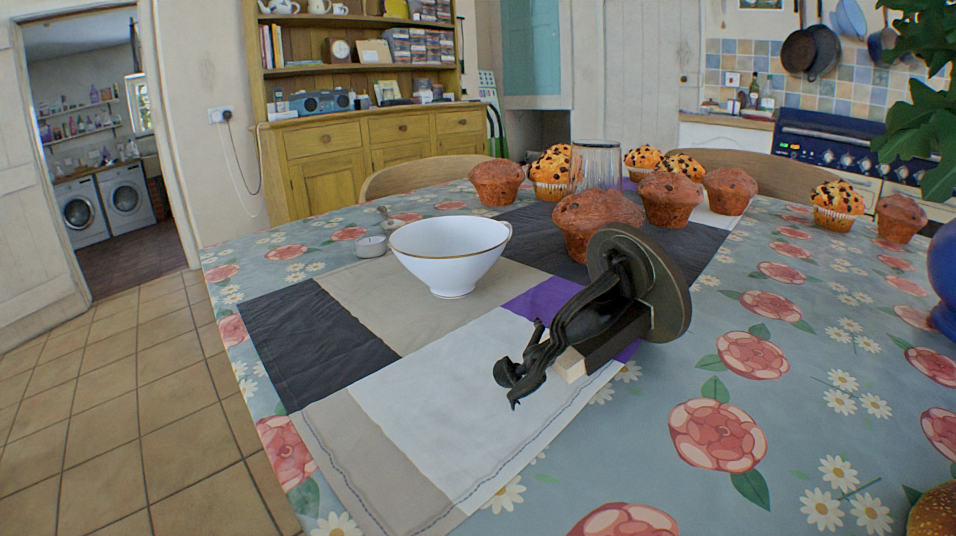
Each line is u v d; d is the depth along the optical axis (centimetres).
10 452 75.7
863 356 18.7
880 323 21.5
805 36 132.2
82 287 184.9
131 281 226.1
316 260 42.6
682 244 40.7
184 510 75.4
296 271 39.9
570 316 20.5
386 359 24.9
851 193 39.1
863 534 8.7
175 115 158.5
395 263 40.2
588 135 319.5
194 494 80.9
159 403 114.1
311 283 36.6
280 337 27.7
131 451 90.9
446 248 36.4
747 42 165.3
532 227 48.8
